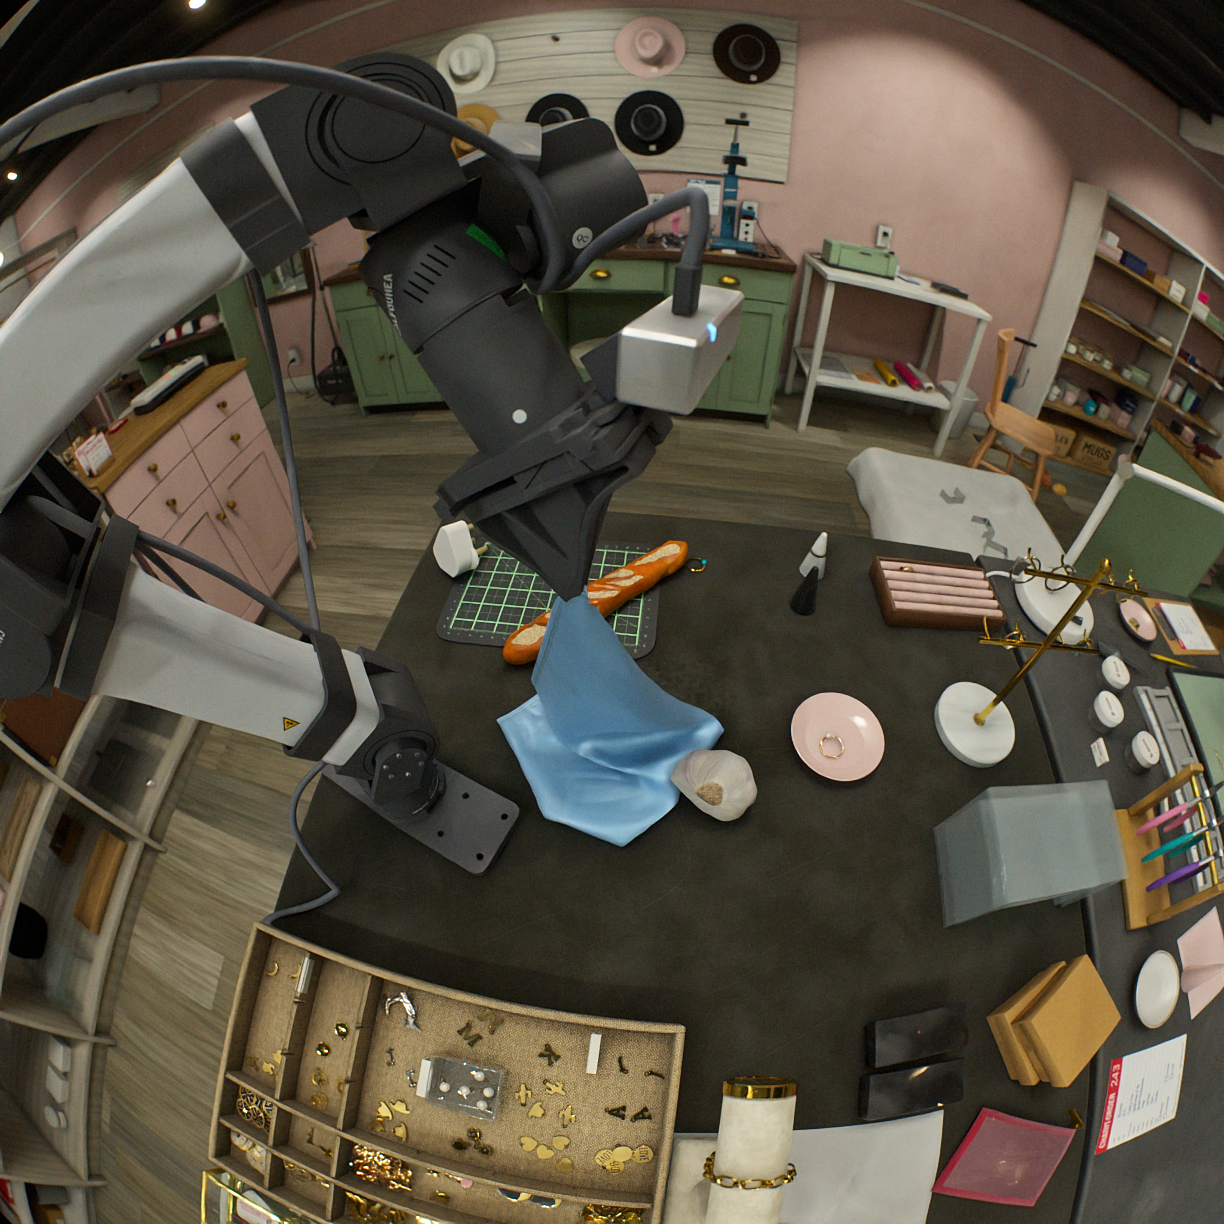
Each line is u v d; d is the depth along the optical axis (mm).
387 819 401
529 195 147
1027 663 381
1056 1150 160
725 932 354
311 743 274
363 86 72
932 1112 231
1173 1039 187
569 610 304
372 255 155
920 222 1999
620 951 346
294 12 1031
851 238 2179
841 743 451
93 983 675
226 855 1140
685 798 431
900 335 2554
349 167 107
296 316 2763
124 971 814
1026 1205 132
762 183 2038
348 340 2376
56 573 138
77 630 140
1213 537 1013
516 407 194
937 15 968
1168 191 1107
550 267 181
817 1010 307
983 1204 152
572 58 1553
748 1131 168
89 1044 540
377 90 76
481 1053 283
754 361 2336
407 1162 213
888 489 1042
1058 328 2016
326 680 275
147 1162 396
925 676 510
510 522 264
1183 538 1175
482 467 206
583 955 343
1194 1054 159
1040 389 2304
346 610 1769
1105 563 282
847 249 1959
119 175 1530
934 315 2377
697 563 620
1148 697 464
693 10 1282
